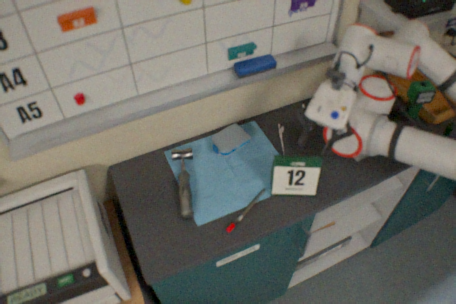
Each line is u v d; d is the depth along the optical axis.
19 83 0.760
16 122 0.825
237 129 1.125
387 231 1.637
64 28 0.715
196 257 0.893
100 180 1.128
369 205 1.601
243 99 1.151
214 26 0.888
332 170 1.068
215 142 1.098
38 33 0.702
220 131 1.123
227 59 0.984
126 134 1.040
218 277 1.067
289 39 1.027
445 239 1.844
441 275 1.708
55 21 0.702
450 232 1.871
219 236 0.932
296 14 0.970
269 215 0.971
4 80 0.737
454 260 1.758
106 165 1.093
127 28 0.789
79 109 0.886
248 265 1.102
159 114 1.042
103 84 0.867
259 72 0.994
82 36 0.754
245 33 0.945
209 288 1.105
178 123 1.101
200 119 1.131
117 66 0.849
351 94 0.811
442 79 0.793
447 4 0.992
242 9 0.886
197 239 0.927
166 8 0.796
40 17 0.681
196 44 0.904
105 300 0.908
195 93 0.931
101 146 1.029
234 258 1.008
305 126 0.854
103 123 0.867
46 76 0.780
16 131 0.843
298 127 1.190
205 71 0.981
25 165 0.949
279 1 0.915
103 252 0.834
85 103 0.882
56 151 0.966
